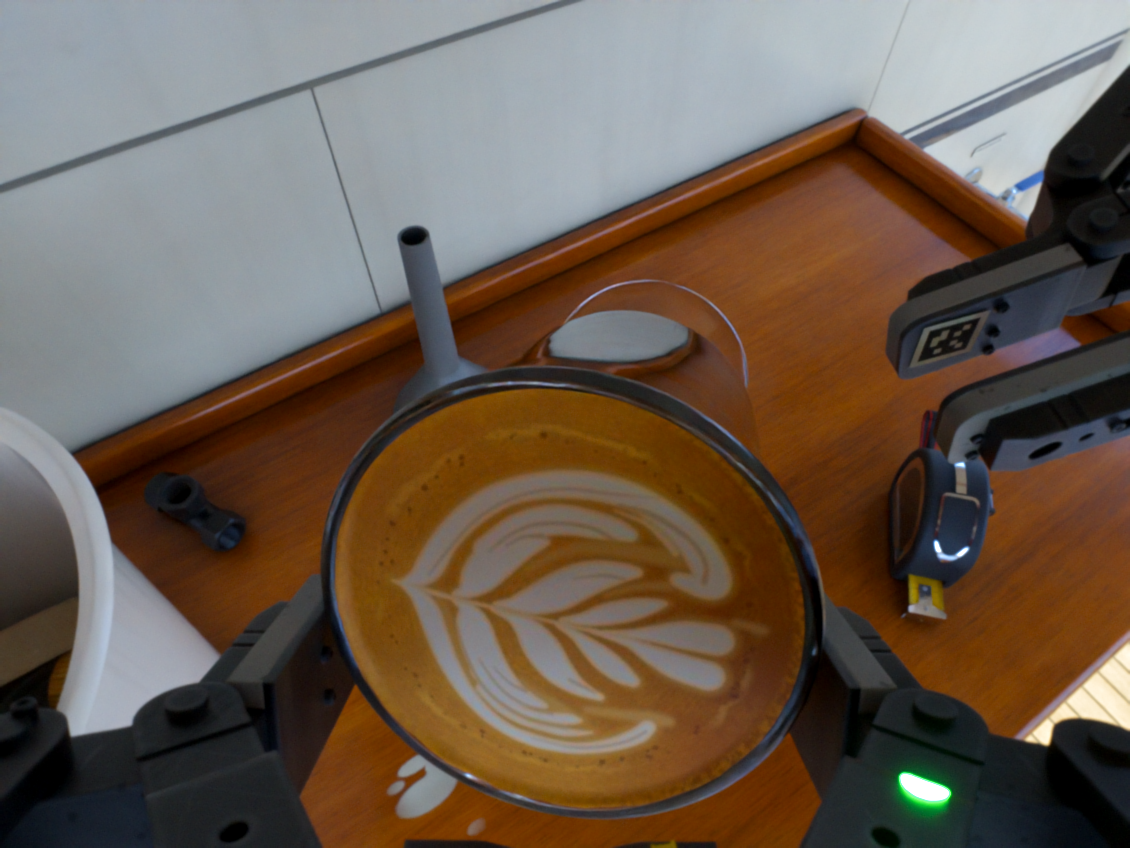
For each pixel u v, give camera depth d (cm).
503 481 10.3
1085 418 13.3
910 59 83.6
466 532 10.7
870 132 82.4
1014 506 58.6
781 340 68.3
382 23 46.3
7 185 41.1
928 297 15.0
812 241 76.0
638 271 73.3
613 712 11.2
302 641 10.5
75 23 37.2
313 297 60.1
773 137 79.8
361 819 45.9
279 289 57.5
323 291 60.2
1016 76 101.4
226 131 46.3
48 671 50.6
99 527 28.6
